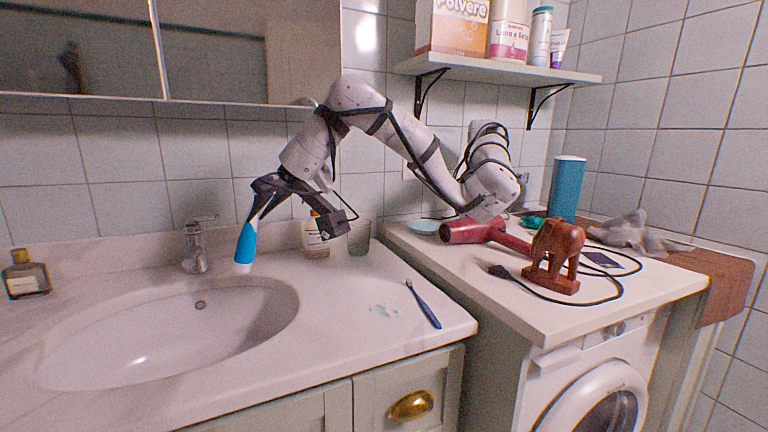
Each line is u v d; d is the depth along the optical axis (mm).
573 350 643
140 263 786
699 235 899
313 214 847
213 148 807
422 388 618
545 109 1255
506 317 560
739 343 845
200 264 767
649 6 956
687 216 920
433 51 796
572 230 584
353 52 892
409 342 535
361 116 509
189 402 407
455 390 650
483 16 832
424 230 983
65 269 726
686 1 878
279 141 869
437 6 771
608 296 607
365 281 746
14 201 677
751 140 791
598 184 1142
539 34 936
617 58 1048
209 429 444
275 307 782
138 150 744
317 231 850
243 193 864
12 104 639
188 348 747
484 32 846
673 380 867
